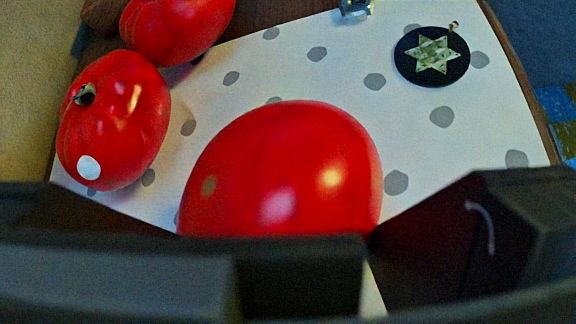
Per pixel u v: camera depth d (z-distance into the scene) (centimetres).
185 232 13.1
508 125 16.3
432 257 7.2
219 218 11.8
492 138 16.4
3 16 26.9
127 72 19.9
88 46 37.5
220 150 13.5
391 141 18.4
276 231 10.9
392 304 10.0
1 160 26.2
